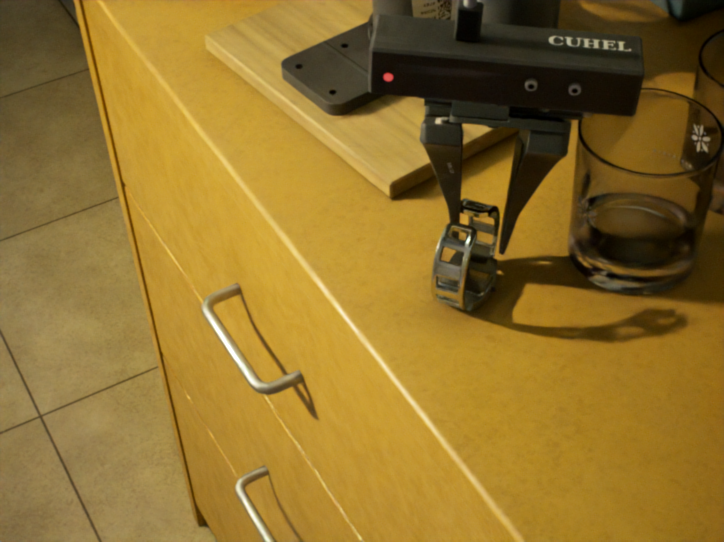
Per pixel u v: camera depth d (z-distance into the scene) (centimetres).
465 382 66.1
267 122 83.8
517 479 61.3
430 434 64.2
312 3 92.3
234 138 82.6
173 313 119.3
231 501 130.0
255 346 93.8
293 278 77.6
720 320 68.8
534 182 64.9
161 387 176.3
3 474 165.9
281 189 78.5
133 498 162.2
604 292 70.7
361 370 72.1
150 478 164.5
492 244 71.5
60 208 206.3
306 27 89.9
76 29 247.0
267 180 79.3
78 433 170.6
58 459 167.4
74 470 165.9
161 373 138.6
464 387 65.9
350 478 83.4
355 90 82.2
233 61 87.5
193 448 139.5
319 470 90.3
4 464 167.1
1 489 164.0
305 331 79.7
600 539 58.6
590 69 53.8
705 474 61.1
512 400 65.1
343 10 91.4
